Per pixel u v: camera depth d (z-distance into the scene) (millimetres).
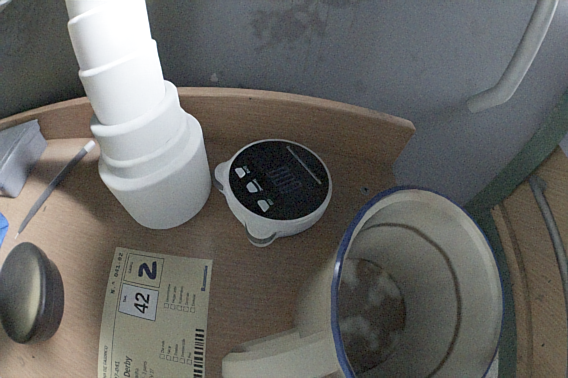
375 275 127
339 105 153
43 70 140
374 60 154
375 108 197
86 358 77
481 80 130
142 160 94
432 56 133
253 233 119
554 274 77
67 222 129
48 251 111
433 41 120
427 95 169
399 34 126
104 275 113
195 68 177
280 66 173
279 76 182
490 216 199
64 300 93
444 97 164
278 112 158
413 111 190
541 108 108
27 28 80
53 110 144
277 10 128
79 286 104
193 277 122
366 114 151
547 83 78
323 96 196
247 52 163
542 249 106
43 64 132
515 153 186
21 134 128
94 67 55
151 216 121
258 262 133
